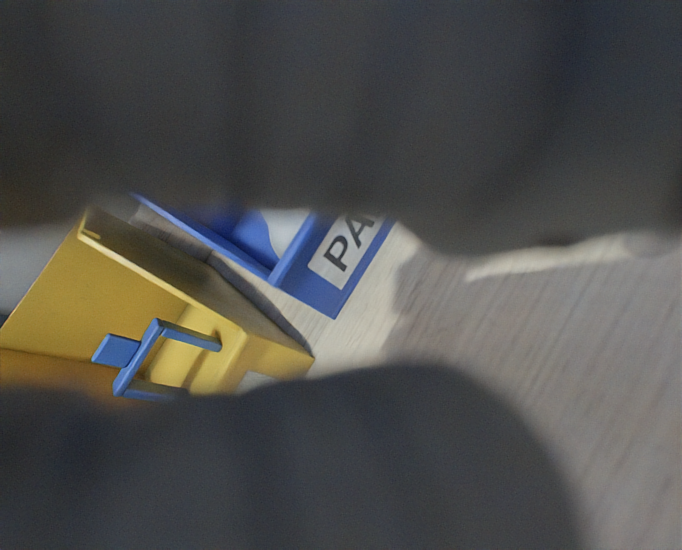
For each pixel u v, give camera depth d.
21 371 0.247
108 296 0.292
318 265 0.162
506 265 0.132
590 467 0.092
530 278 0.124
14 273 0.313
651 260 0.103
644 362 0.094
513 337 0.119
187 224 0.157
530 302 0.120
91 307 0.287
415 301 0.155
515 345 0.117
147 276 0.144
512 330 0.120
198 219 0.322
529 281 0.124
